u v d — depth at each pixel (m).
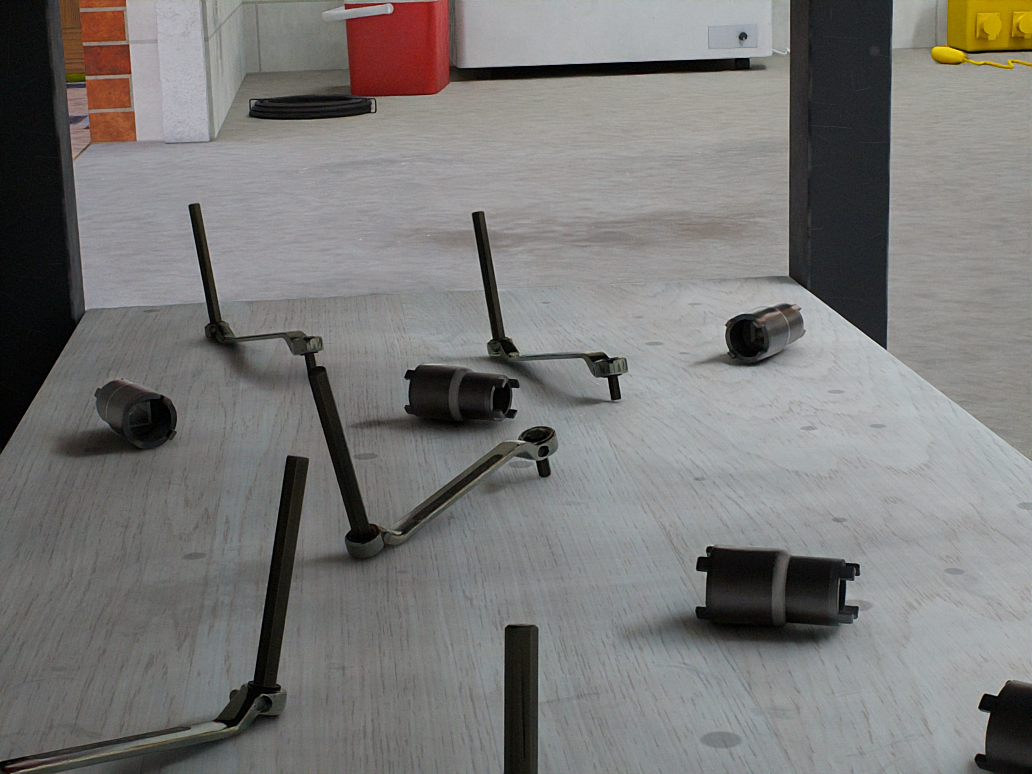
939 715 0.672
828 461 0.982
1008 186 3.327
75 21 6.436
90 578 0.840
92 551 0.876
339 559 0.855
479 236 1.230
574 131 4.354
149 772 0.647
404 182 3.608
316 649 0.751
